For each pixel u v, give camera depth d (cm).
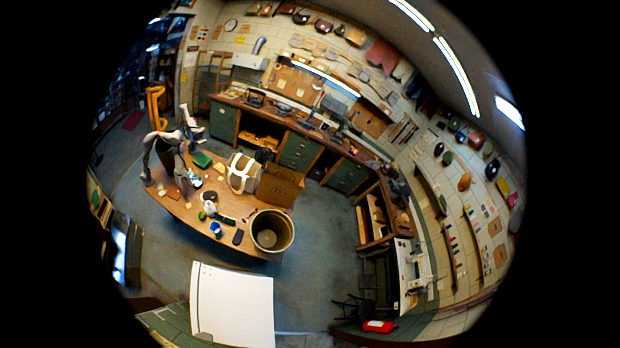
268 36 110.9
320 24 88.3
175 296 40.6
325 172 233.6
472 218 56.4
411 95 139.7
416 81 118.6
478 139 55.3
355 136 225.4
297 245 156.0
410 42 59.2
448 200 106.0
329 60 139.9
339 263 161.2
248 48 124.0
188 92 142.9
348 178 228.5
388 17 38.8
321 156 272.0
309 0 54.6
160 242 66.3
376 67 132.5
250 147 229.5
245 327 28.2
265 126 234.7
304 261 144.8
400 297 74.8
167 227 82.4
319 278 135.6
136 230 40.8
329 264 154.7
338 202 243.3
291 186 78.9
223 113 159.9
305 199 212.4
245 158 86.3
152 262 44.4
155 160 107.5
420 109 149.2
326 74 146.5
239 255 115.5
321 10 70.1
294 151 201.8
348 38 99.5
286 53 123.9
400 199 188.4
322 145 189.2
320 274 140.0
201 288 32.3
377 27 71.2
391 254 164.5
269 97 190.9
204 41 83.9
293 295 109.0
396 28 50.6
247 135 204.4
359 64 133.5
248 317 33.4
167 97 141.1
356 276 154.8
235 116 164.2
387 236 144.3
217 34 86.7
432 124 157.6
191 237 96.5
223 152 191.9
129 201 50.3
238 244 64.7
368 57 117.3
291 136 183.5
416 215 151.4
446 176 118.5
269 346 23.2
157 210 82.3
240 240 66.2
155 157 109.2
